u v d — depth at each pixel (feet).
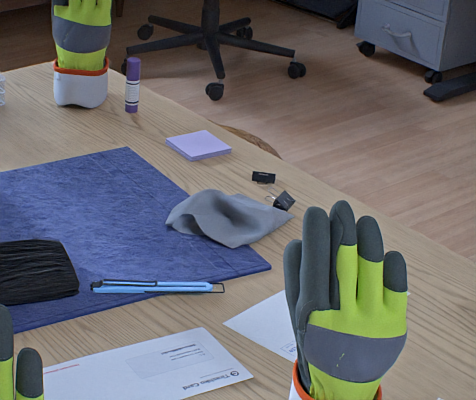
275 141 11.988
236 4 15.650
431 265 5.102
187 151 5.839
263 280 4.890
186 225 5.169
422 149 12.098
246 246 5.096
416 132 12.460
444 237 10.502
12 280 4.545
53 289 4.565
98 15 6.033
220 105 12.676
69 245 4.986
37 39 13.986
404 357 4.479
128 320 4.556
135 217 5.243
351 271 3.714
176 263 4.927
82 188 5.443
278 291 4.825
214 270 4.902
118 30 14.451
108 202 5.345
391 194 11.157
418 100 13.236
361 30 14.156
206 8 13.302
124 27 14.559
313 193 5.609
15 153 5.735
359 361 3.757
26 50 13.652
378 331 3.748
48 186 5.434
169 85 13.052
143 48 13.159
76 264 4.858
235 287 4.826
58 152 5.781
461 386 4.341
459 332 4.657
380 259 3.721
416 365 4.439
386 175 11.504
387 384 4.320
